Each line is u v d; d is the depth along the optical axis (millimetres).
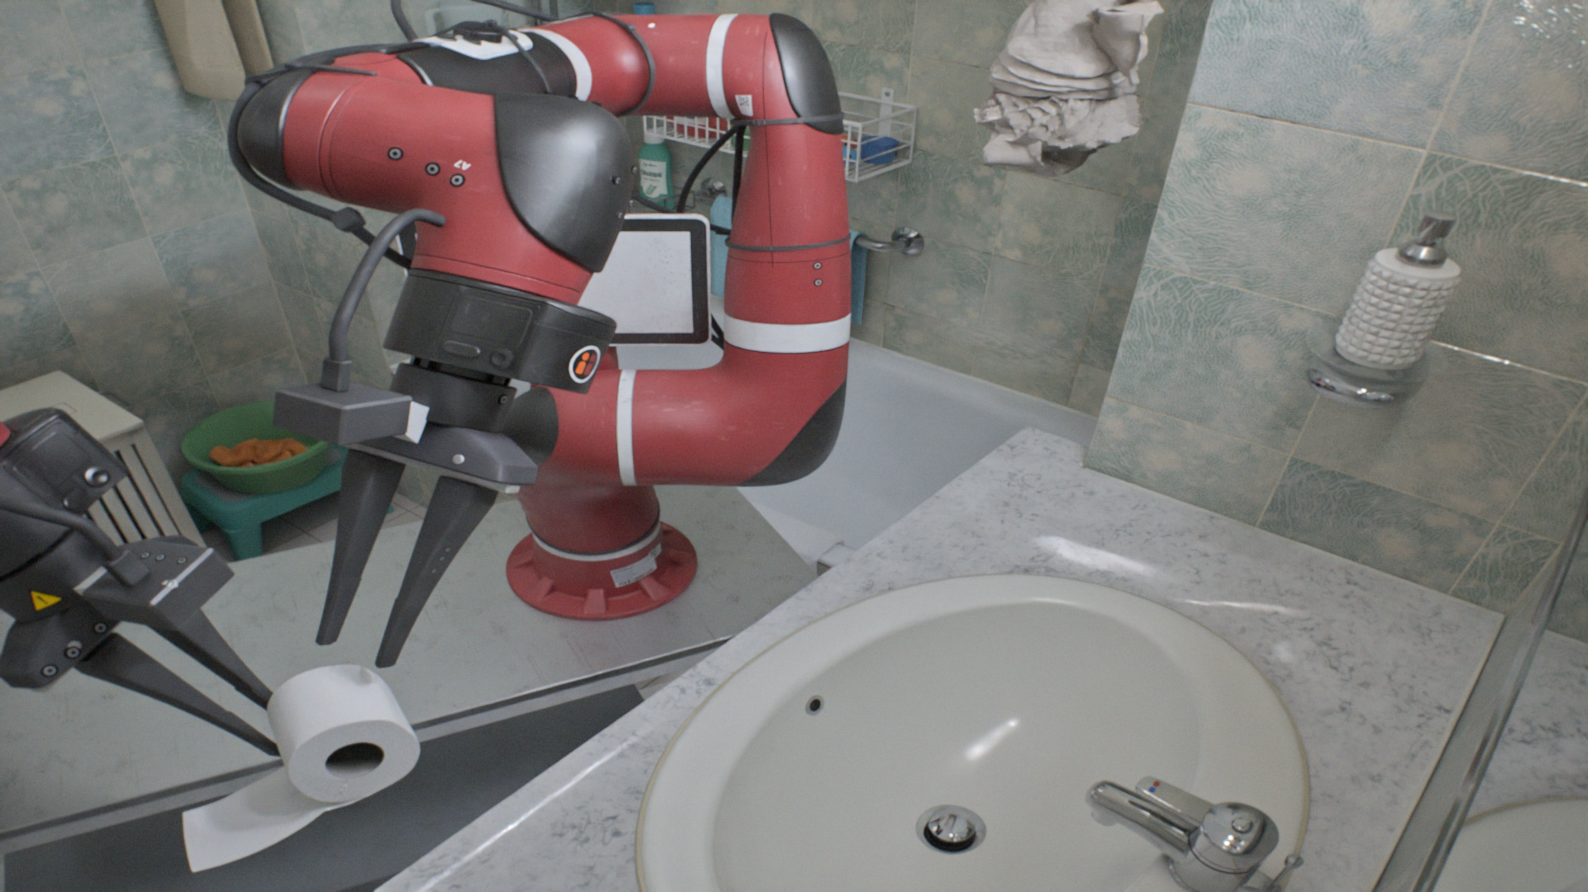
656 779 893
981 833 999
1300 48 894
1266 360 1088
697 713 957
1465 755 820
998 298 2071
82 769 1011
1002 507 1239
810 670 1003
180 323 2180
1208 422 1172
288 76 549
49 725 1057
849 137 1844
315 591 1247
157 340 2159
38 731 1049
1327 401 1074
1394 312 865
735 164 971
